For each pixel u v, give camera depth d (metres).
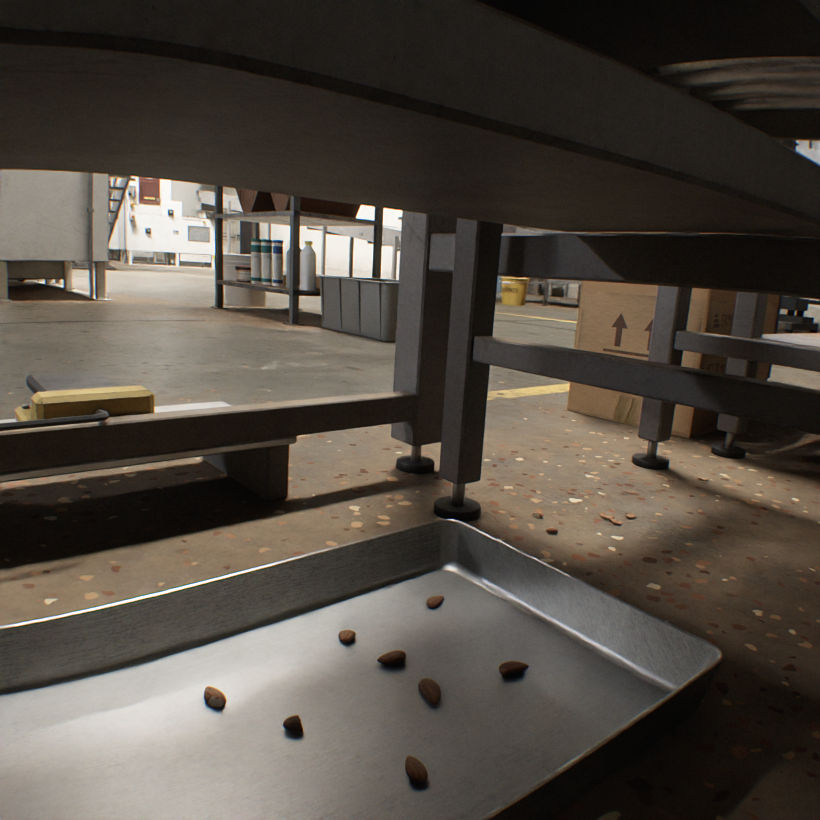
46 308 3.157
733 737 0.433
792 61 0.675
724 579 0.686
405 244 0.924
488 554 0.635
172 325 2.729
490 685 0.481
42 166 0.367
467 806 0.366
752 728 0.441
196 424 0.736
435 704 0.451
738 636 0.572
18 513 0.736
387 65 0.189
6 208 3.341
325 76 0.178
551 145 0.242
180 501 0.811
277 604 0.554
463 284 0.753
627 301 1.374
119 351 1.956
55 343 2.041
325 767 0.390
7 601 0.545
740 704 0.472
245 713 0.434
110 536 0.699
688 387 0.558
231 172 0.379
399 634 0.541
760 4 0.271
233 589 0.529
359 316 2.784
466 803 0.368
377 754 0.405
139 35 0.145
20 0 0.125
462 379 0.768
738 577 0.692
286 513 0.792
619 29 0.348
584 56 0.240
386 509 0.823
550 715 0.451
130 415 0.713
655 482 1.007
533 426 1.326
